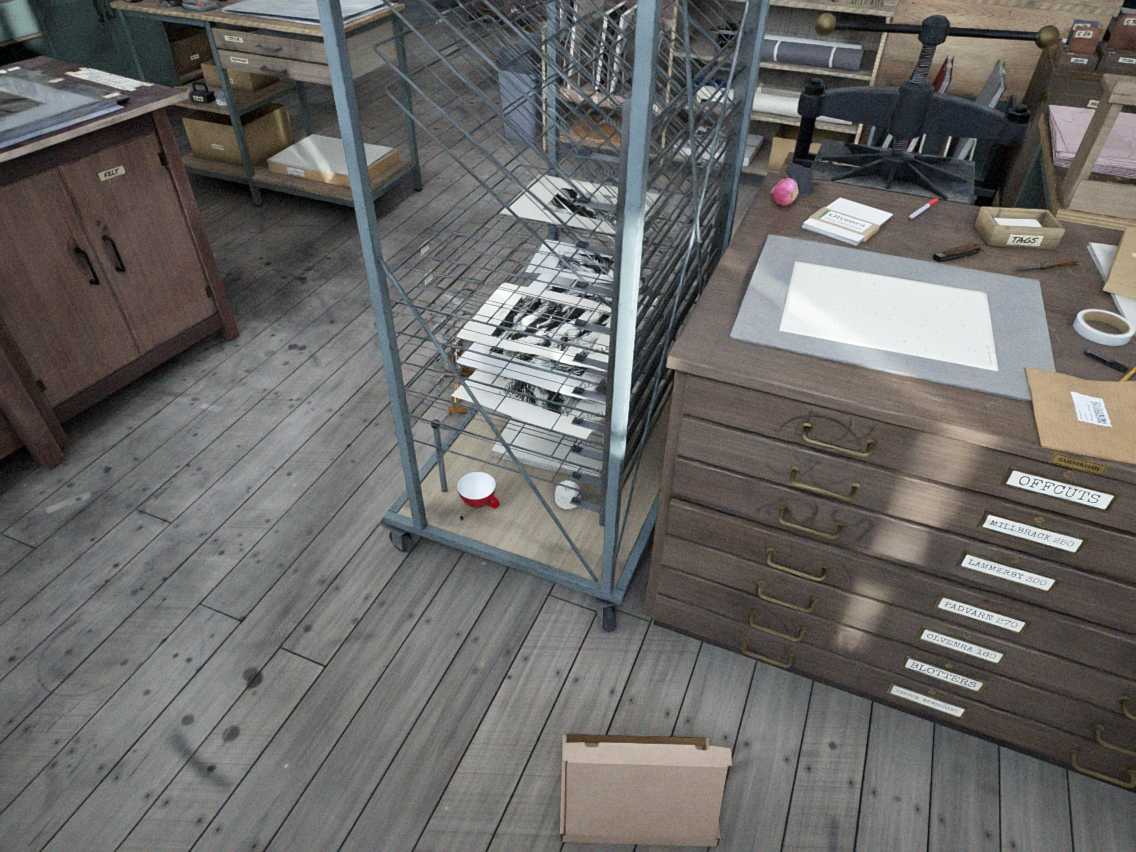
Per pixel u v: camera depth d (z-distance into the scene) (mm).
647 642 1951
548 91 2114
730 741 1755
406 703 1817
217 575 2099
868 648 1649
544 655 1919
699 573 1716
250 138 3761
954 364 1345
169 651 1917
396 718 1789
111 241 2373
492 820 1618
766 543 1575
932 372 1327
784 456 1417
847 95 2090
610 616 1929
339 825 1607
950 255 1636
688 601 1793
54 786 1662
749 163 4094
